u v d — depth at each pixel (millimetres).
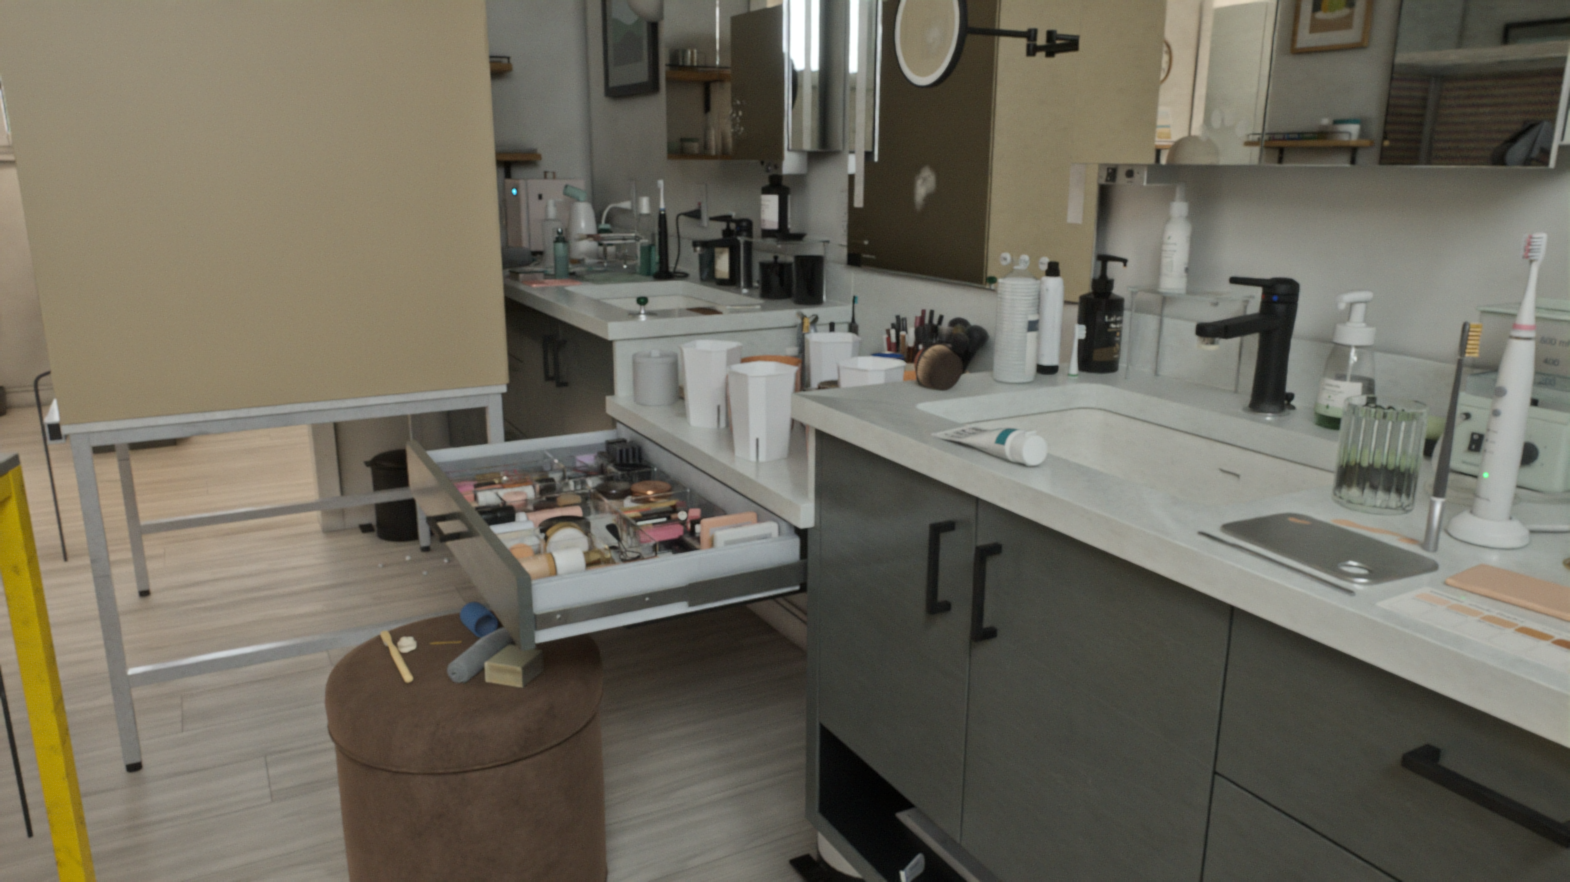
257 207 2105
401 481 3537
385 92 2169
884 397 1483
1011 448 1149
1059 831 1140
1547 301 1071
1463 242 1249
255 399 2180
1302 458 1301
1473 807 748
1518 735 716
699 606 1518
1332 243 1392
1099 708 1065
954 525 1238
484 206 2310
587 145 3823
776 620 2926
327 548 3525
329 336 2220
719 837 2036
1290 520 971
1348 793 832
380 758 1583
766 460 1734
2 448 4704
